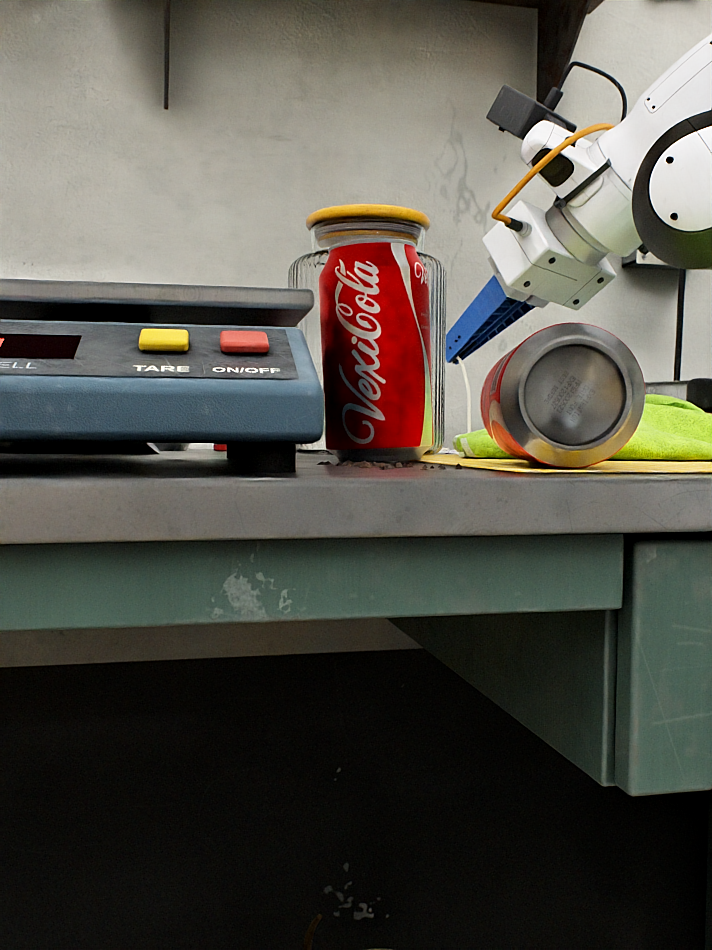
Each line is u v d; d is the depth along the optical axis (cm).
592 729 40.8
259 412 36.0
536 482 35.4
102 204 93.3
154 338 38.0
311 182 97.8
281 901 101.1
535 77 102.7
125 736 96.5
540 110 80.4
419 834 104.2
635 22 104.9
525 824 107.0
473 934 106.3
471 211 101.8
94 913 96.7
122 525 32.1
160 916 98.3
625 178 72.1
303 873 101.5
